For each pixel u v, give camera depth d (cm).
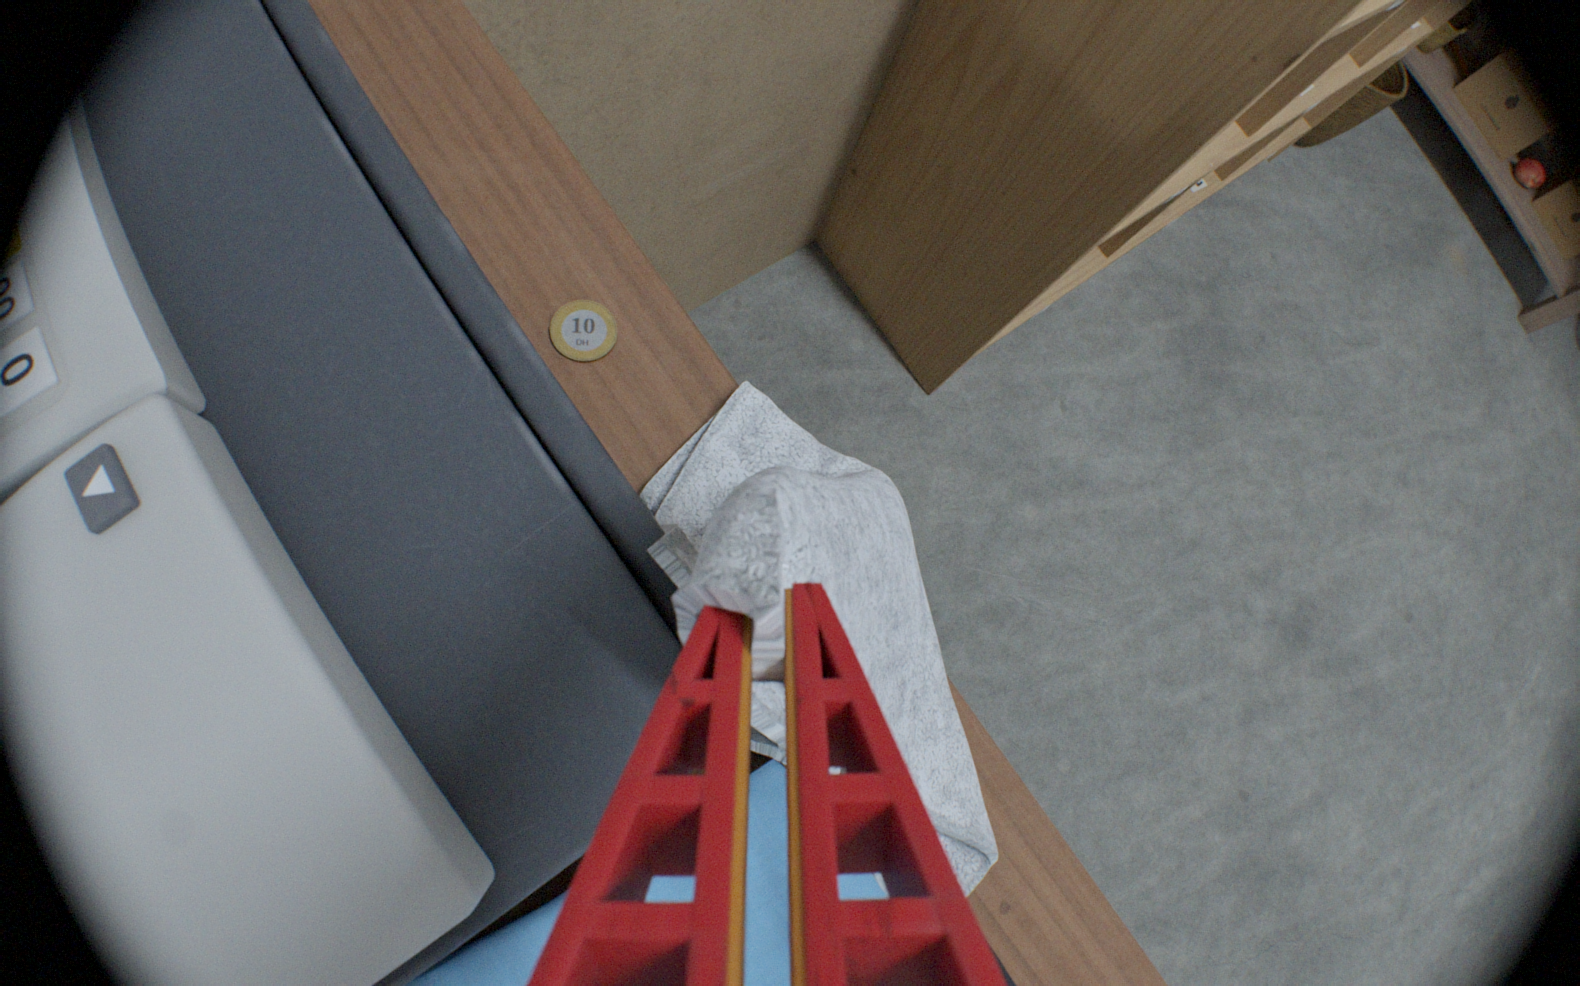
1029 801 30.0
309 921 12.7
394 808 13.6
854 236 123.5
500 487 17.8
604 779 17.0
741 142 87.9
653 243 96.8
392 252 18.2
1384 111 186.2
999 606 128.7
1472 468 165.1
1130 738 129.4
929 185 100.9
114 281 14.7
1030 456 136.0
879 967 6.3
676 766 8.2
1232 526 143.5
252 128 18.0
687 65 68.4
